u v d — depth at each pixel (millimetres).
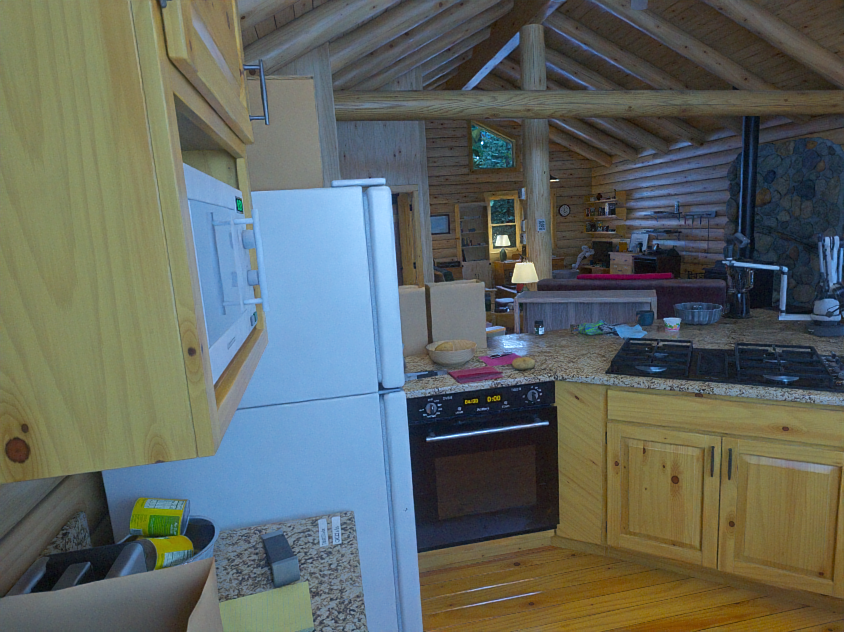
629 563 2418
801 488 1951
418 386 2259
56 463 560
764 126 6665
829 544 1947
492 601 2236
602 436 2304
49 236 524
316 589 1022
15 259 522
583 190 10954
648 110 4707
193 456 586
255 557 1137
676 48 5695
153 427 573
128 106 519
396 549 1407
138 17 508
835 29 4791
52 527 1097
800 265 6269
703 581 2271
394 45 5086
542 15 5571
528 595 2256
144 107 522
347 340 1285
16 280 525
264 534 1211
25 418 547
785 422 1937
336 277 1255
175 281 553
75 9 498
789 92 4939
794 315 2750
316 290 1252
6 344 533
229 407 694
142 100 520
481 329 2848
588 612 2138
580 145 9988
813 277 6108
